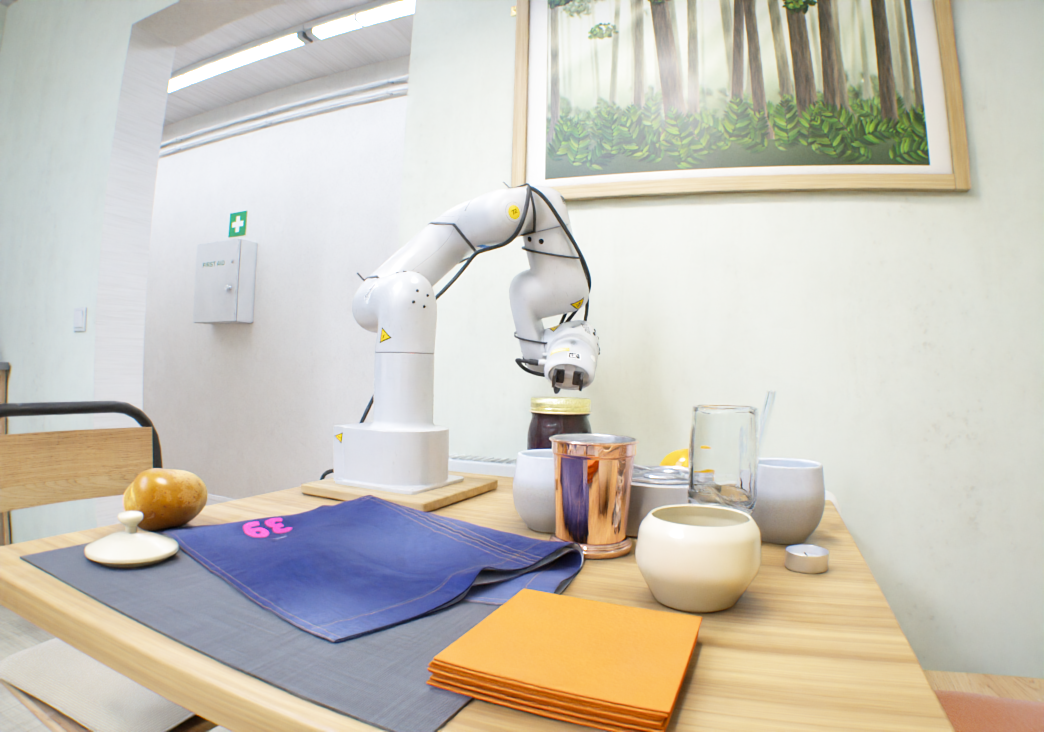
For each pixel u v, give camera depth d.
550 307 0.953
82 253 1.813
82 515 1.805
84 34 1.890
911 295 0.945
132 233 1.881
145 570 0.428
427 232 0.946
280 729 0.261
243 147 3.389
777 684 0.295
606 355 1.150
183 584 0.409
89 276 1.790
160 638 0.321
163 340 3.631
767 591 0.443
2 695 1.286
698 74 1.070
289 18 2.541
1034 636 0.849
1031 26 0.850
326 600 0.400
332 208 3.116
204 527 0.541
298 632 0.350
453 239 0.941
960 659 0.896
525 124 1.191
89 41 1.872
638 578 0.483
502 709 0.279
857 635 0.349
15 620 1.710
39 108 1.996
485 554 0.495
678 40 1.083
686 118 1.080
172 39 1.901
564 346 0.923
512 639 0.324
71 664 0.681
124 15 1.789
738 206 1.059
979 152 0.893
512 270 1.222
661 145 1.099
